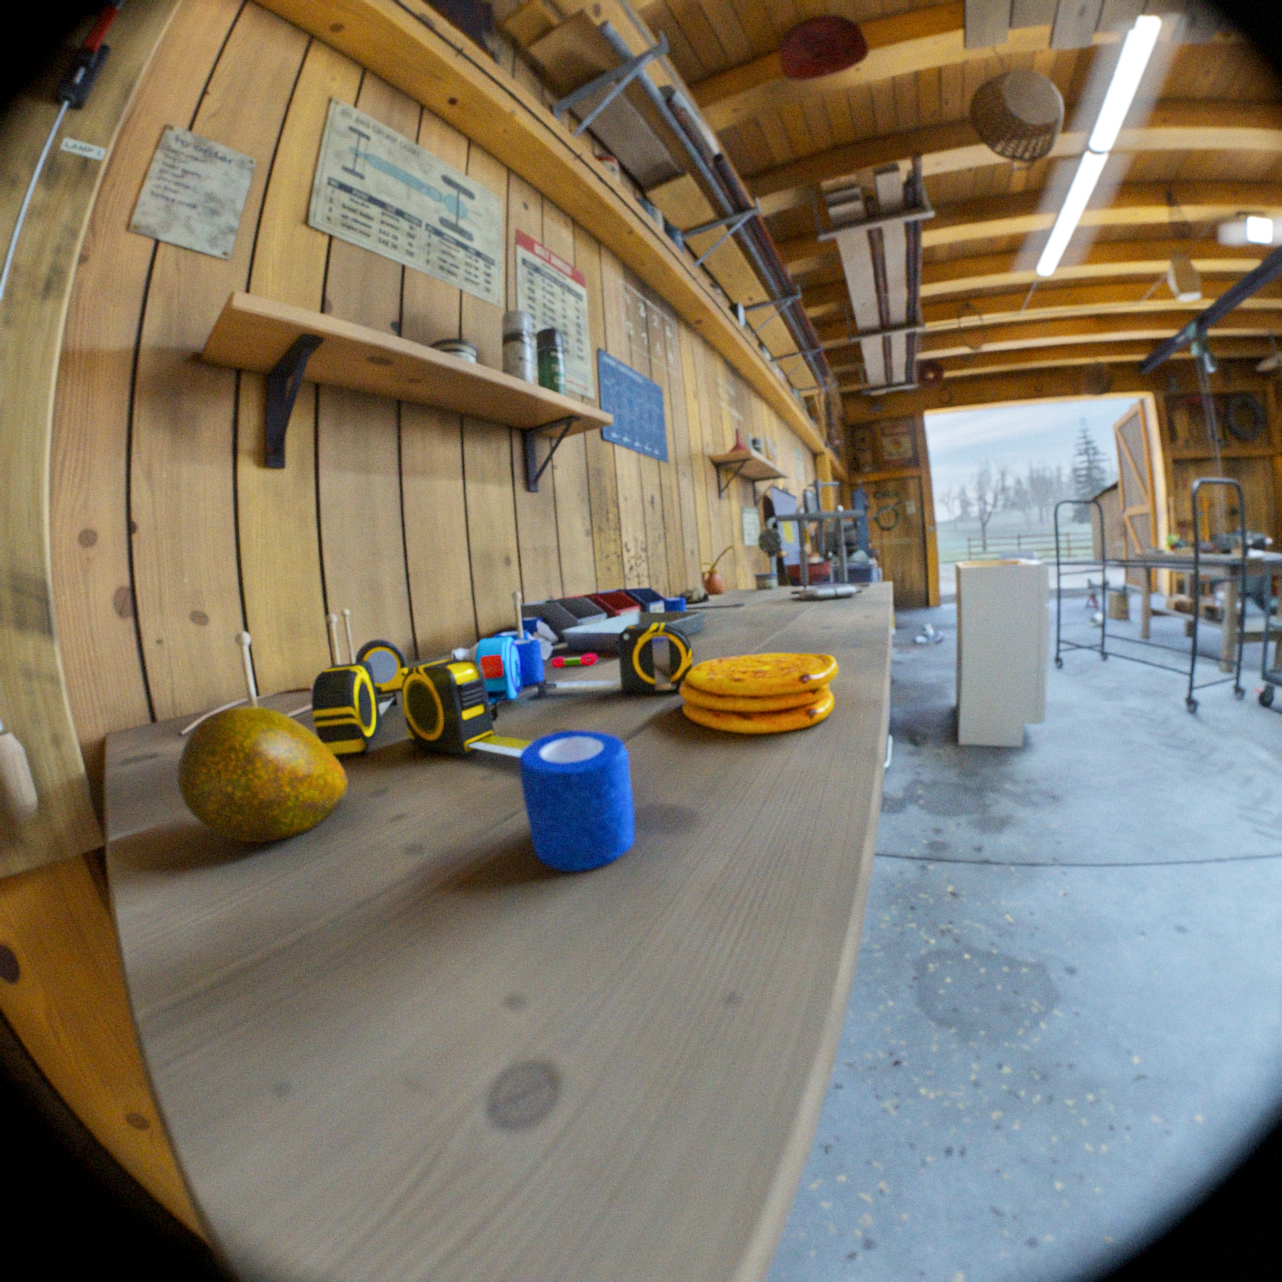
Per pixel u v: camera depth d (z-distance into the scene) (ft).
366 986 0.368
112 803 0.659
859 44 4.276
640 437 4.908
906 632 16.088
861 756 0.885
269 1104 0.209
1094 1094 1.305
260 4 1.089
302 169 1.667
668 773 0.916
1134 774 4.326
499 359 3.123
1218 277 8.180
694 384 6.366
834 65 4.613
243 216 1.469
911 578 22.698
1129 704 6.345
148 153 0.989
